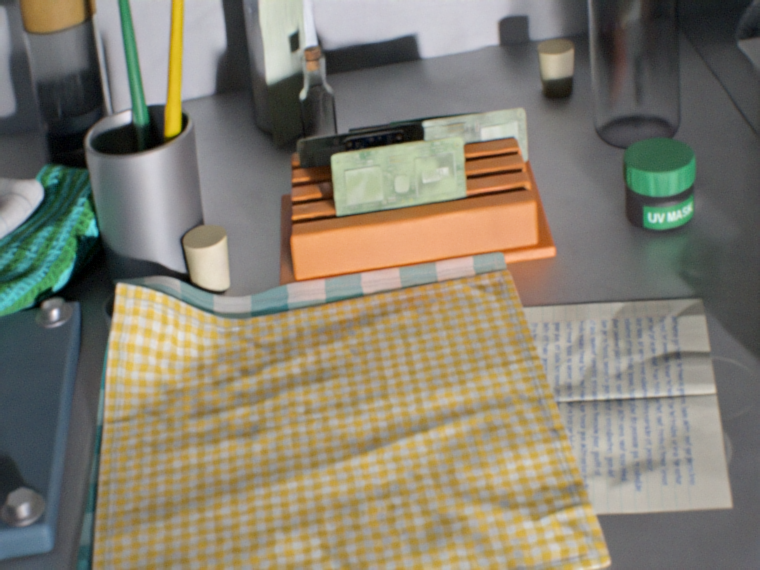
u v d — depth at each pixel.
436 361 0.795
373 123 1.061
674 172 0.866
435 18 1.139
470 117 0.935
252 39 1.048
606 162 0.968
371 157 0.869
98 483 0.744
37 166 1.076
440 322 0.826
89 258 0.922
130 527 0.710
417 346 0.809
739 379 0.752
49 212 0.950
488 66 1.120
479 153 0.926
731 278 0.832
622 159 0.968
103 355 0.848
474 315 0.827
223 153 1.051
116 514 0.719
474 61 1.131
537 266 0.870
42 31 1.006
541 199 0.937
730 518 0.665
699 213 0.898
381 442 0.741
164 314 0.825
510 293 0.843
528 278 0.860
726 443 0.710
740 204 0.900
